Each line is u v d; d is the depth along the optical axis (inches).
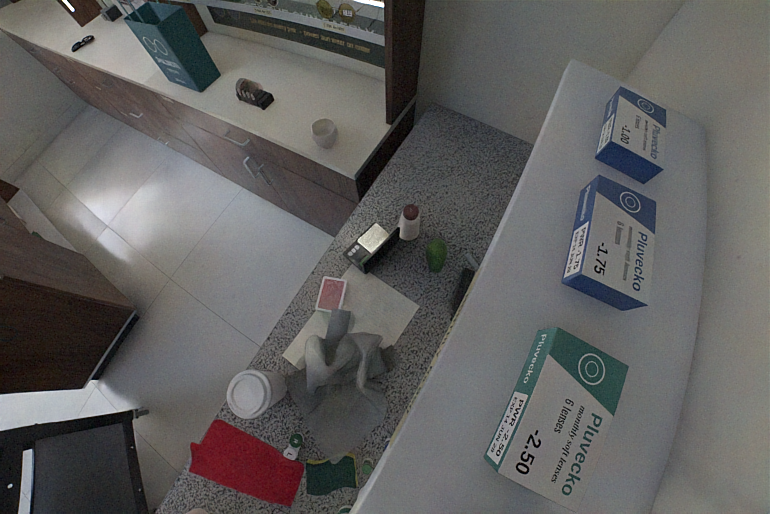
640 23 16.22
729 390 4.65
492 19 22.36
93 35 45.79
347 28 23.46
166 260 61.38
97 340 47.74
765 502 3.44
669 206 7.34
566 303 6.48
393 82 26.66
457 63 28.11
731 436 4.20
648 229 6.16
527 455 4.69
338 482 19.93
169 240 63.16
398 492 5.26
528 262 6.86
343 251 27.54
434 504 5.16
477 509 5.08
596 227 6.21
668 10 14.61
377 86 34.46
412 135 32.37
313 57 36.86
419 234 27.92
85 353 46.14
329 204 42.50
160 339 55.14
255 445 21.73
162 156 72.59
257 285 58.68
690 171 7.79
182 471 21.01
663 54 14.47
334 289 25.58
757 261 5.18
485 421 5.68
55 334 39.28
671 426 5.34
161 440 48.25
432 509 5.13
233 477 20.65
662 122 7.43
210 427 22.23
